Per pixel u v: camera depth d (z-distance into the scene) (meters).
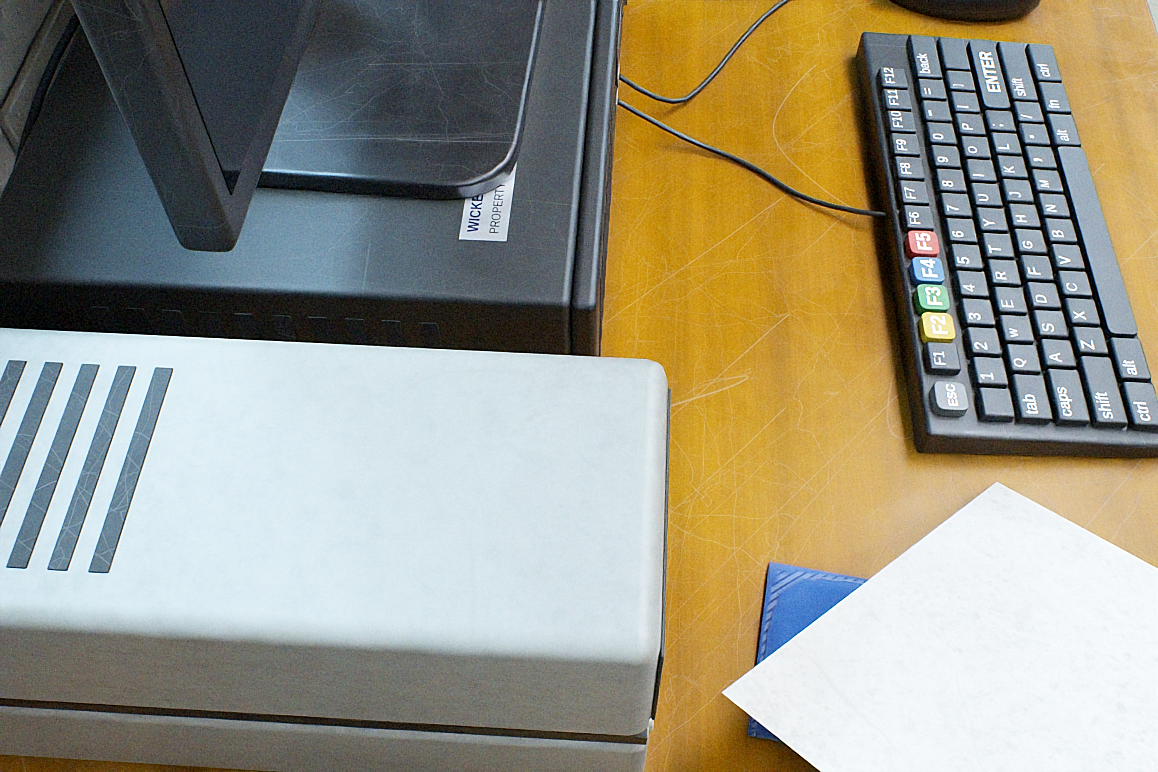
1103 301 0.611
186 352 0.414
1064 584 0.513
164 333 0.548
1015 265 0.621
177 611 0.359
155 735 0.450
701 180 0.687
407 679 0.378
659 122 0.690
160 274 0.521
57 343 0.416
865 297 0.637
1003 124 0.682
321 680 0.384
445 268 0.522
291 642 0.359
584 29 0.614
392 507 0.379
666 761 0.496
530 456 0.389
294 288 0.517
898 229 0.638
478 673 0.369
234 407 0.401
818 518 0.561
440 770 0.466
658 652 0.360
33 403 0.401
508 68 0.579
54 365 0.410
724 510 0.564
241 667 0.378
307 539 0.372
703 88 0.732
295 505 0.379
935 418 0.569
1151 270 0.648
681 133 0.695
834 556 0.550
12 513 0.378
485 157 0.545
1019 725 0.448
